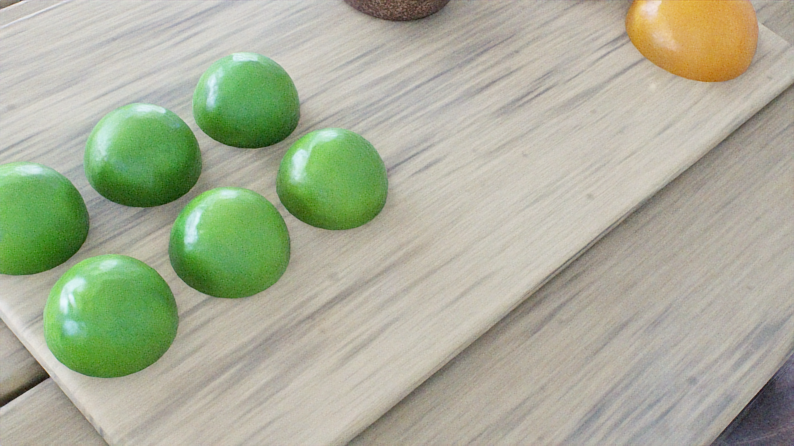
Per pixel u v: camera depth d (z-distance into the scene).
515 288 0.414
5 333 0.376
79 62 0.454
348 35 0.497
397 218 0.427
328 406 0.366
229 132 0.433
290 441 0.355
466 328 0.398
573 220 0.443
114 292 0.350
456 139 0.463
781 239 0.474
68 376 0.357
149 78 0.455
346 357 0.380
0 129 0.422
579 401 0.399
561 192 0.453
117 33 0.470
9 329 0.377
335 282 0.401
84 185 0.411
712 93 0.515
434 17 0.516
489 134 0.469
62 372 0.357
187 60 0.467
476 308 0.404
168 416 0.353
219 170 0.428
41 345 0.362
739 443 1.581
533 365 0.406
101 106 0.440
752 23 0.518
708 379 0.416
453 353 0.393
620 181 0.464
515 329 0.416
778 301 0.449
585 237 0.439
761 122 0.525
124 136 0.399
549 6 0.538
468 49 0.505
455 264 0.417
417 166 0.448
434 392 0.391
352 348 0.383
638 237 0.460
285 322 0.385
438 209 0.434
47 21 0.468
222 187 0.395
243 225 0.380
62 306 0.351
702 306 0.440
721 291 0.447
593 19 0.538
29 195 0.372
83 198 0.407
